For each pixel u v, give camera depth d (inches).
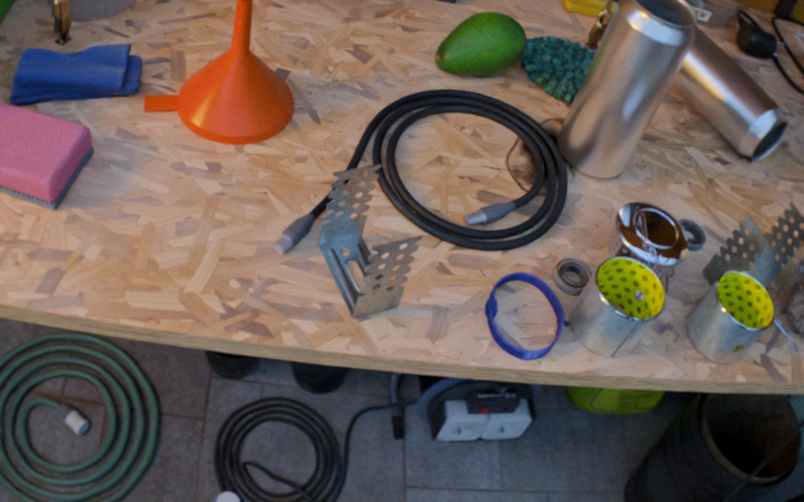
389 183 23.06
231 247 20.24
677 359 20.99
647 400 62.60
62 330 57.74
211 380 58.34
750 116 26.69
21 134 19.65
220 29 26.35
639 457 61.77
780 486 62.15
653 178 26.08
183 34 25.76
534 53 28.95
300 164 22.79
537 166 24.70
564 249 22.85
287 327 19.01
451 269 21.40
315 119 24.22
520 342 20.26
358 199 19.99
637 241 21.23
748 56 34.33
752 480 45.75
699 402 53.50
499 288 21.32
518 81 27.98
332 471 55.34
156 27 25.74
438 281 21.03
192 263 19.61
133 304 18.37
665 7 22.43
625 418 64.18
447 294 20.80
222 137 22.54
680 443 49.88
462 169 24.16
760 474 50.92
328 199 21.66
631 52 21.32
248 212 21.15
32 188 19.05
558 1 32.87
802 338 22.63
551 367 19.93
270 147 22.99
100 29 25.09
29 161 19.10
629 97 22.31
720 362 21.08
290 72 25.51
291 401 58.44
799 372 21.63
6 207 19.29
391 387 60.89
